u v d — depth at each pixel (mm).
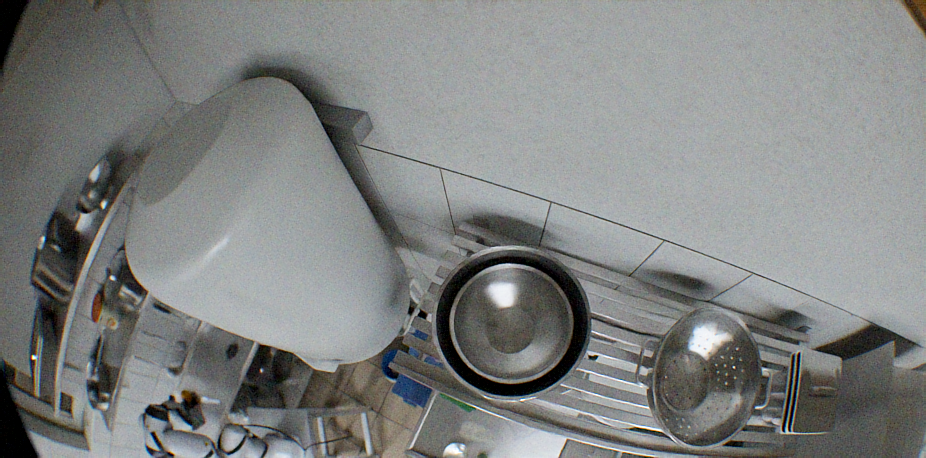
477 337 506
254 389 1437
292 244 337
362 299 542
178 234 229
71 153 369
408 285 812
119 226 684
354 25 334
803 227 282
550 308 512
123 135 624
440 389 465
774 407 341
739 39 179
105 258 613
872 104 114
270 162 290
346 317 515
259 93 338
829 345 445
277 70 466
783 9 130
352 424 1747
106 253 618
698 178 327
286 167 308
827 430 221
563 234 557
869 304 271
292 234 332
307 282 386
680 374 441
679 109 270
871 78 100
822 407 251
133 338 613
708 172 312
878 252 202
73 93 301
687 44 212
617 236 494
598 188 425
